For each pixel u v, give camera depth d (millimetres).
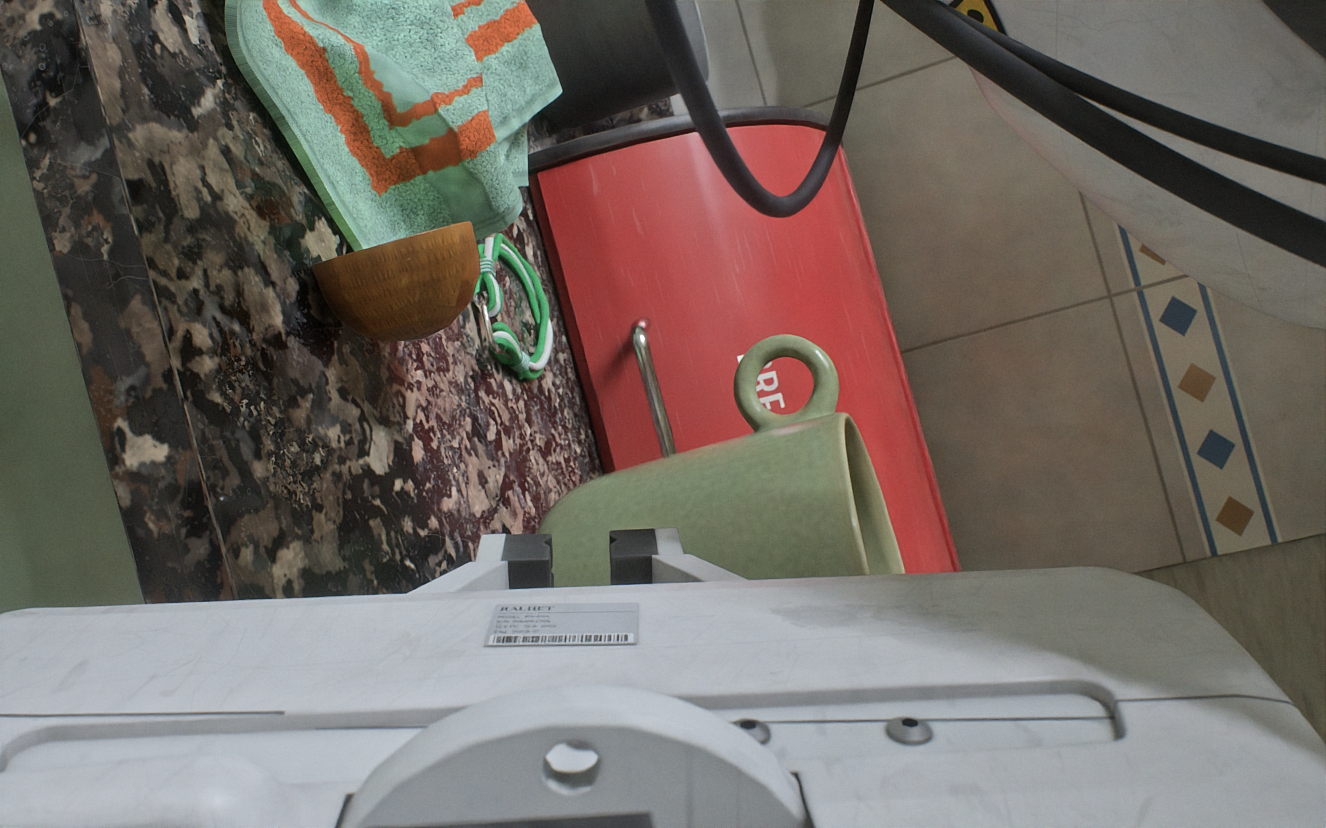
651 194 610
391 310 358
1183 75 188
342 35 398
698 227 614
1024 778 128
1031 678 151
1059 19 194
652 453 604
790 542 367
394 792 119
